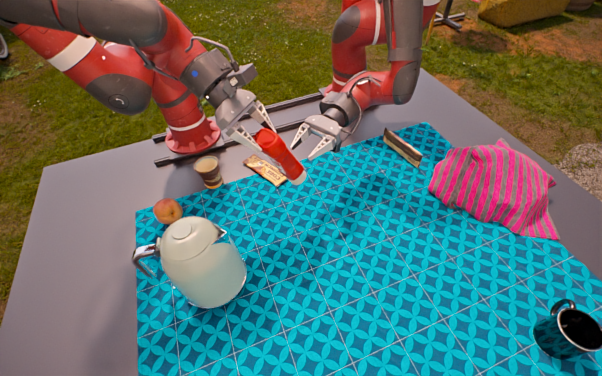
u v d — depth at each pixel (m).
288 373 0.636
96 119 2.499
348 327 0.691
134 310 0.738
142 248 0.611
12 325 0.726
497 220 0.854
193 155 1.094
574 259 0.775
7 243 1.730
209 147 1.083
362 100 0.788
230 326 0.703
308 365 0.644
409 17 0.640
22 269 0.824
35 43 0.593
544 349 0.636
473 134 1.111
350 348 0.662
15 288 0.789
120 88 0.708
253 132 1.140
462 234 0.837
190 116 1.002
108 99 0.713
